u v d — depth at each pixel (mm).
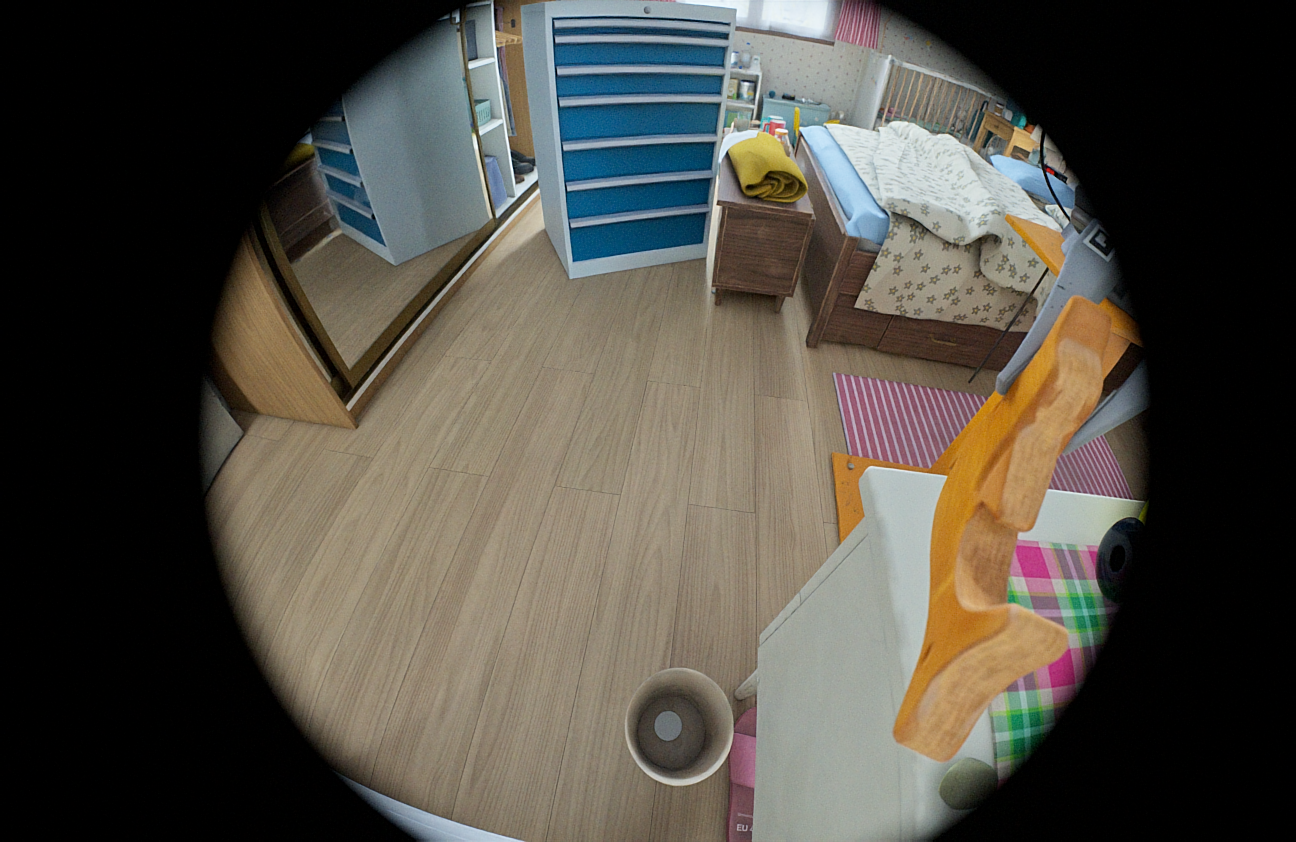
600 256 1841
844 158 1775
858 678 304
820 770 333
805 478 1227
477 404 1328
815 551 1078
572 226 1658
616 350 1545
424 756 723
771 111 3392
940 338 1542
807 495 1189
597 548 1045
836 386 1488
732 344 1615
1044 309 161
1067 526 289
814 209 1775
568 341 1561
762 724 539
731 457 1259
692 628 936
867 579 319
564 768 741
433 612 910
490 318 1625
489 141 1992
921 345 1579
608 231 1769
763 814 455
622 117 1448
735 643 920
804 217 1421
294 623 847
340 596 905
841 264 1356
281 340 953
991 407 802
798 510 1155
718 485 1190
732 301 1811
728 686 861
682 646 909
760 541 1087
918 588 254
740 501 1161
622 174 1611
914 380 1556
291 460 1134
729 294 1846
